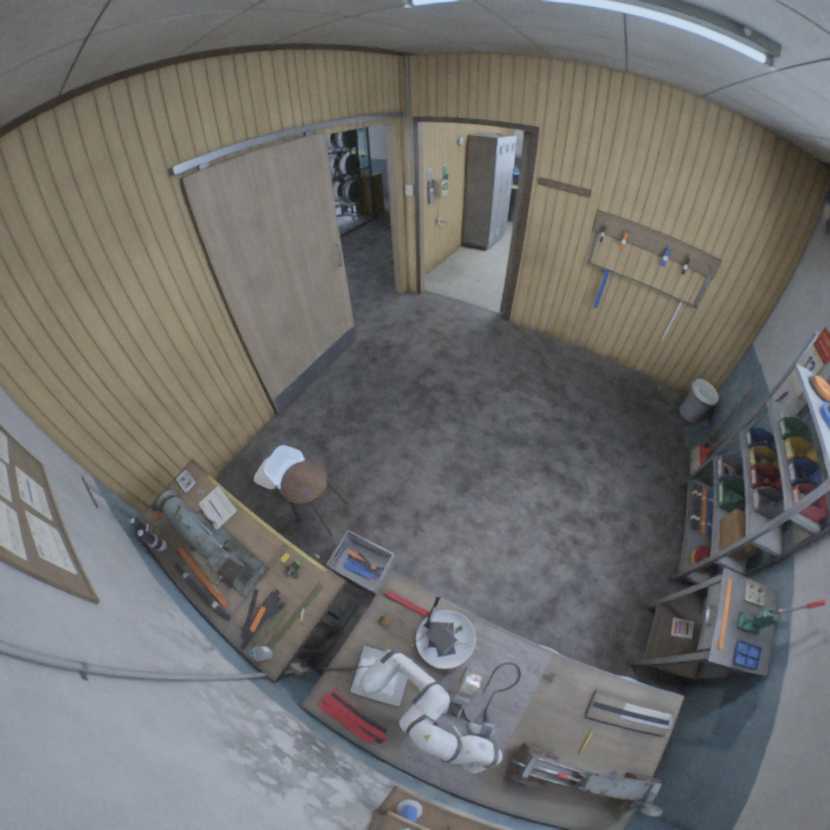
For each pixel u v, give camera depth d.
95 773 0.145
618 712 0.875
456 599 1.937
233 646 1.142
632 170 1.919
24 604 0.301
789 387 1.494
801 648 0.644
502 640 1.143
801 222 1.218
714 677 1.085
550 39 1.075
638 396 2.964
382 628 1.192
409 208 3.280
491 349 3.394
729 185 1.493
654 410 2.847
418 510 2.333
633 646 1.618
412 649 1.138
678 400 2.924
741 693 0.852
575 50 1.187
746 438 1.605
